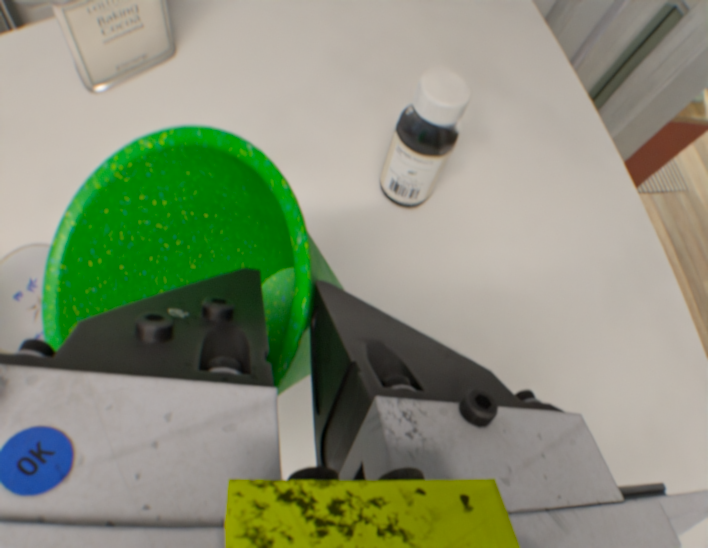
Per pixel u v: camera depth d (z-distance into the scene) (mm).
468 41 389
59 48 231
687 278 1691
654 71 716
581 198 405
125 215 104
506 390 90
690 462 407
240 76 295
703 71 693
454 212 350
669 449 398
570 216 396
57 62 231
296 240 94
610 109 843
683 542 391
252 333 72
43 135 226
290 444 279
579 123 424
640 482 380
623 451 378
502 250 362
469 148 366
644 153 1222
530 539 61
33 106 222
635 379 394
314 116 315
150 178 100
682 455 404
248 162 92
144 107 261
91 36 200
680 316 431
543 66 421
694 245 1748
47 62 227
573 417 87
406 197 316
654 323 415
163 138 89
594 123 433
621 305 402
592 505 73
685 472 403
